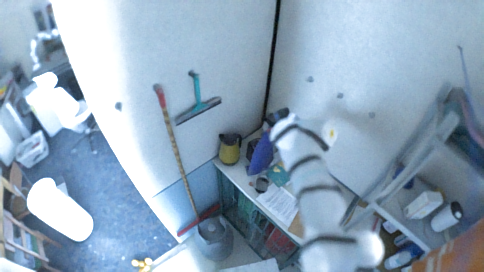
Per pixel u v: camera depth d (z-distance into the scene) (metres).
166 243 1.676
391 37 0.587
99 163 2.252
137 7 0.492
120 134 0.709
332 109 0.984
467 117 0.331
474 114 0.289
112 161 2.291
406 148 0.724
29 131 2.482
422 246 0.506
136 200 1.959
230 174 1.199
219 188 1.510
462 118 0.361
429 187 0.670
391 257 0.738
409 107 0.654
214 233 1.346
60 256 1.372
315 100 1.042
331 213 0.385
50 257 1.330
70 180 2.027
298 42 0.939
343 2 0.659
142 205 1.927
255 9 0.810
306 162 0.498
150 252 1.596
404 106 0.672
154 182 1.003
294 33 0.928
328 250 0.320
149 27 0.561
